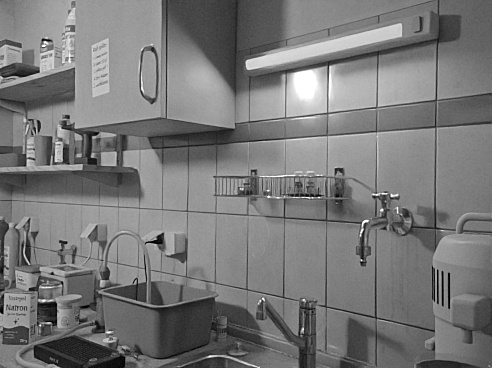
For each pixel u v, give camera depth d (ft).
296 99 4.806
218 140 5.557
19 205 9.112
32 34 8.893
